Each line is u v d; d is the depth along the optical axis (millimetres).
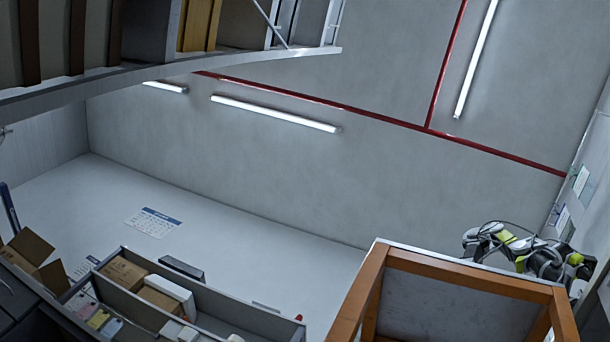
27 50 211
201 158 2519
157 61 531
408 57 2225
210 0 616
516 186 2662
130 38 496
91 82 340
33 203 1503
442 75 2191
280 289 2208
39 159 1707
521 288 737
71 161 2139
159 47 518
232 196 2693
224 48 873
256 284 2151
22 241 922
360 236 2869
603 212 1848
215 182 2627
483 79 2300
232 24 861
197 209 2520
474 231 1097
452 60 2239
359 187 2665
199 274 1705
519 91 2336
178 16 503
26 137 1493
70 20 270
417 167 2593
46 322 698
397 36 2156
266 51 897
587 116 2409
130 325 1399
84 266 1466
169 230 2166
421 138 2491
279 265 2399
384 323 834
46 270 973
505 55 2223
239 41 889
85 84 328
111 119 2272
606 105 2191
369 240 2886
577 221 2171
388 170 2602
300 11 1209
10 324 524
